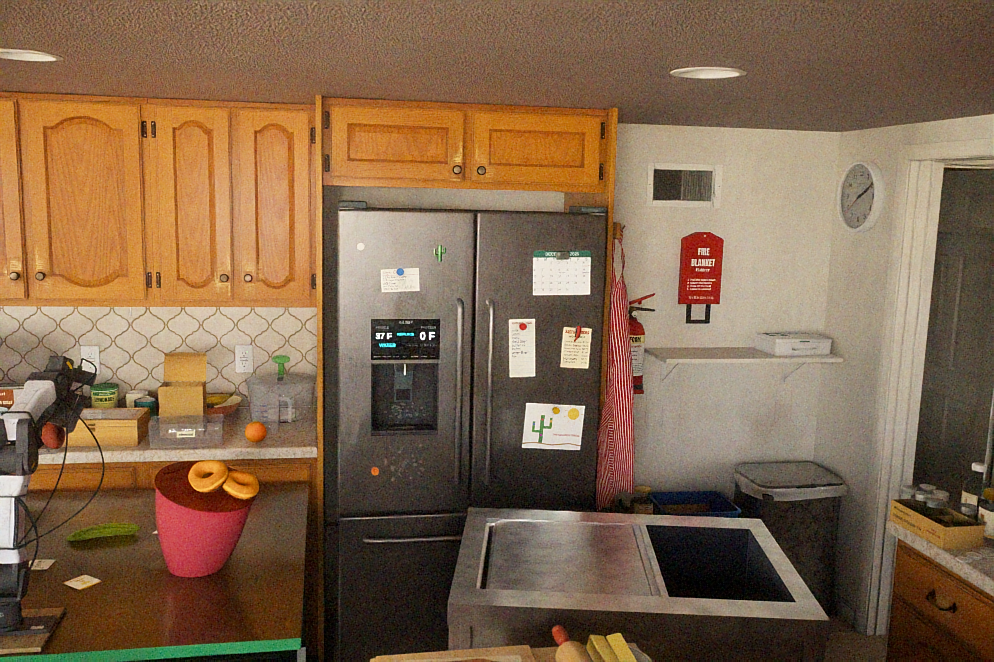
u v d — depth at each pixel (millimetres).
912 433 3760
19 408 2102
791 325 4177
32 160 3222
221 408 3480
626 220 3964
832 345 4135
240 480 2401
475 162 3197
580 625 2160
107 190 3283
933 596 2461
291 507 2913
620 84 2573
